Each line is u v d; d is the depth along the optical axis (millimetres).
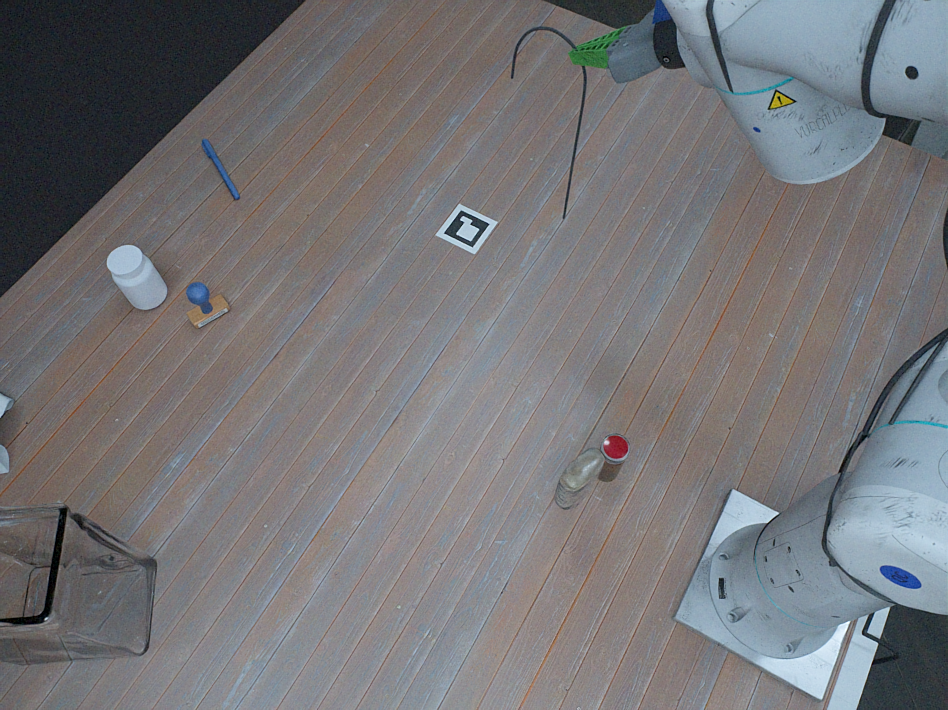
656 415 1056
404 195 1230
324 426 1046
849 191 1239
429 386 1075
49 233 1163
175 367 1086
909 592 593
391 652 913
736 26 498
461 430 1044
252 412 1055
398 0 1444
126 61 1142
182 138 1283
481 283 1154
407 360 1093
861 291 1151
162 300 1128
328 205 1220
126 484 1007
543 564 962
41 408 1056
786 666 894
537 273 1162
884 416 637
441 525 984
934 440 580
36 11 978
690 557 967
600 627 928
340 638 920
